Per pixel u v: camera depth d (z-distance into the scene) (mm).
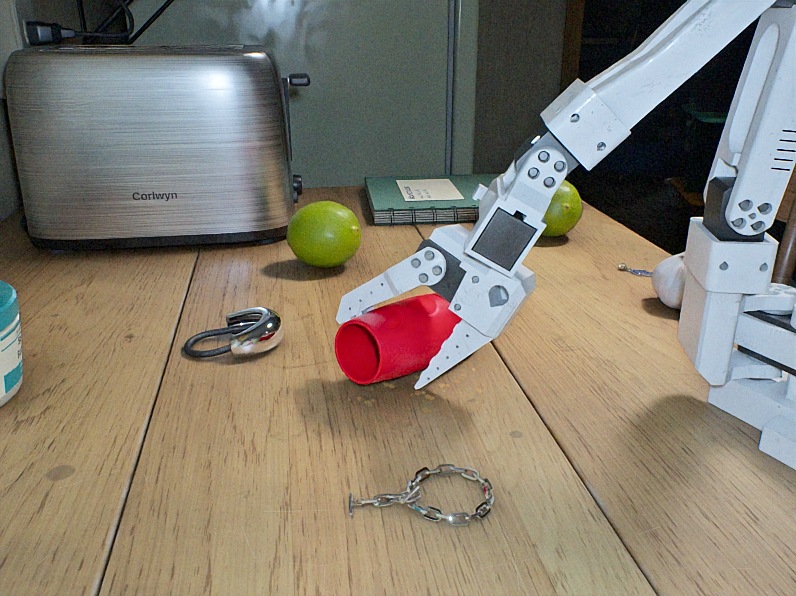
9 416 444
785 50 357
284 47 1451
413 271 433
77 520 354
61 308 602
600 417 440
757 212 385
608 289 639
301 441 416
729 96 4284
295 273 680
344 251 667
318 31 1450
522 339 544
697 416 442
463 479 383
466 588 311
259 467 393
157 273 680
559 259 716
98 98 680
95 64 673
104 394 468
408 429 428
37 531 347
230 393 469
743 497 369
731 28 355
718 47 358
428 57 1502
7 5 855
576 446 411
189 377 489
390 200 860
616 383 480
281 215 760
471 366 503
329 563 325
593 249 745
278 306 605
